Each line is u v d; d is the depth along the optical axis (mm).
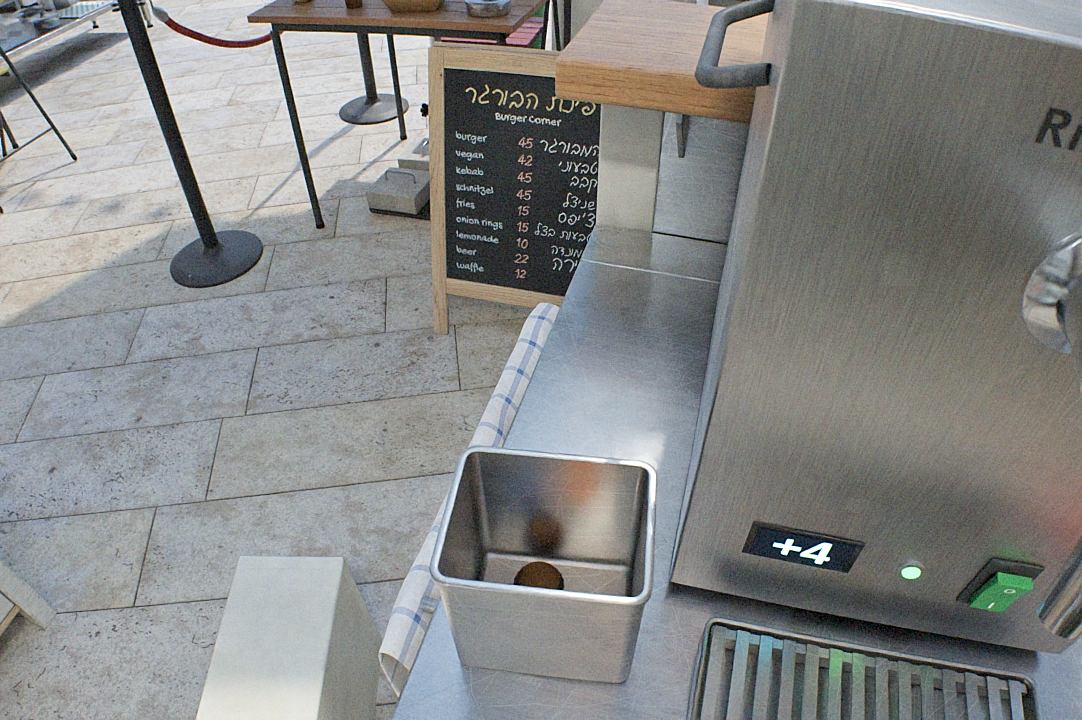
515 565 435
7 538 1446
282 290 2091
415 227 2333
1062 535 304
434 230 1777
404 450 1659
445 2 1803
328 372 1842
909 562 345
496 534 425
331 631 1003
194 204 2032
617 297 627
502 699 378
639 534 398
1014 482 288
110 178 2640
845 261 237
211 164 2690
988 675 366
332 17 1736
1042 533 306
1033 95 180
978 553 328
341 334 1949
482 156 1646
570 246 1718
